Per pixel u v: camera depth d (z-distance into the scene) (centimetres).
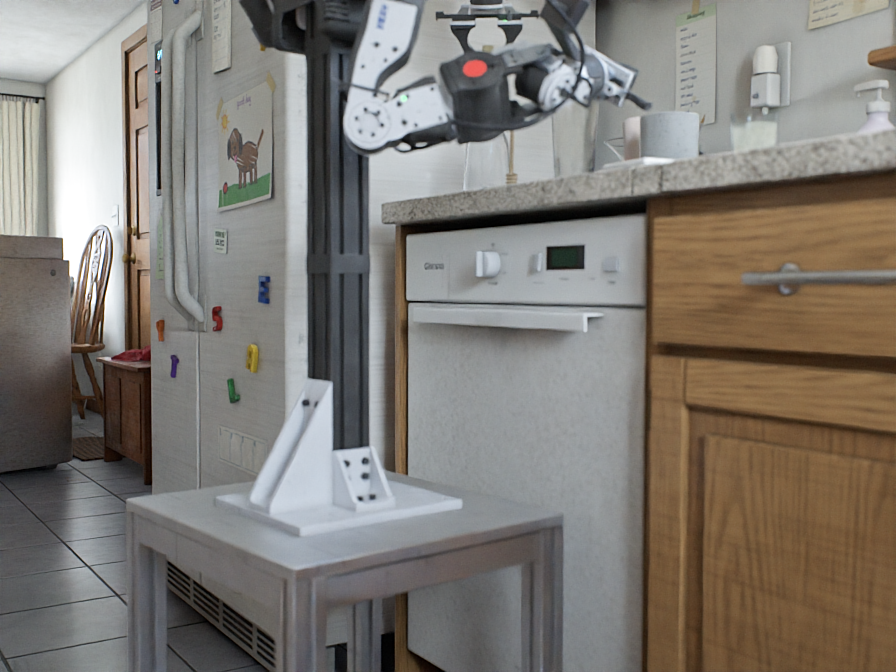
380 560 110.3
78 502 354.6
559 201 133.9
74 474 407.7
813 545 102.8
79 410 576.1
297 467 125.5
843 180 100.9
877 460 97.3
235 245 197.5
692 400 116.0
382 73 115.8
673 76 202.1
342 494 127.0
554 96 117.9
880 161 94.1
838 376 99.6
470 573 119.2
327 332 128.7
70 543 297.8
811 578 103.1
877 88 149.9
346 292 129.2
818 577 102.4
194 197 217.4
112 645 213.0
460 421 162.5
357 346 130.6
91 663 202.8
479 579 158.9
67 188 661.8
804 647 104.1
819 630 102.5
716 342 112.7
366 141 115.1
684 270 116.6
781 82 179.4
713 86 192.9
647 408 125.0
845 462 99.4
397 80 187.7
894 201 94.1
